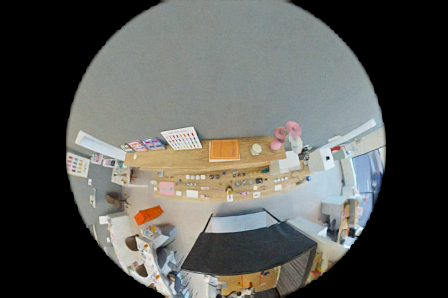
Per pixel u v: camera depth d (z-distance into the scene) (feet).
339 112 0.873
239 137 2.039
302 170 3.383
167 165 1.839
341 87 0.411
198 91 0.825
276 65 0.525
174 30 0.208
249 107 1.126
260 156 1.864
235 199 3.158
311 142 2.773
